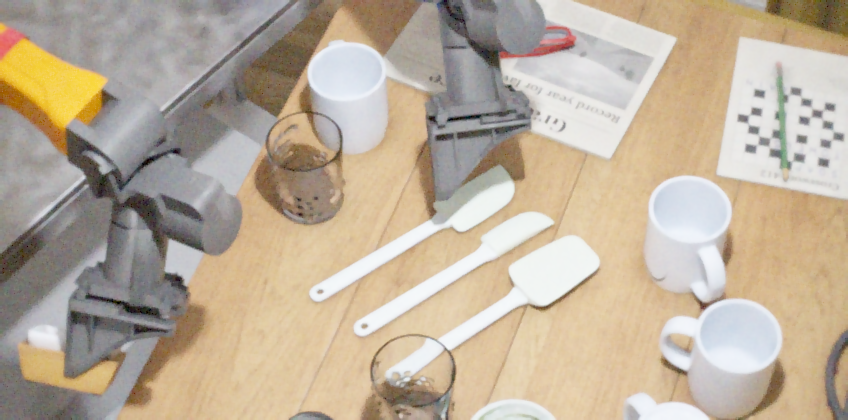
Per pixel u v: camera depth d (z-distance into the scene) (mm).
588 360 1625
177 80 1918
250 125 2606
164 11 1988
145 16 1984
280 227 1735
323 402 1603
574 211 1737
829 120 1800
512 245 1700
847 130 1791
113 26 1976
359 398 1605
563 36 1883
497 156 1785
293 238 1725
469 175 1770
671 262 1627
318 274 1697
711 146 1786
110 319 1484
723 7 2327
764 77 1841
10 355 2232
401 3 1930
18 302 2287
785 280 1676
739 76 1843
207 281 1695
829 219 1722
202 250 1427
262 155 1795
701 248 1602
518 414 1575
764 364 1504
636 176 1764
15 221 1798
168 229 1435
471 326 1643
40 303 2285
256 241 1724
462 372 1620
